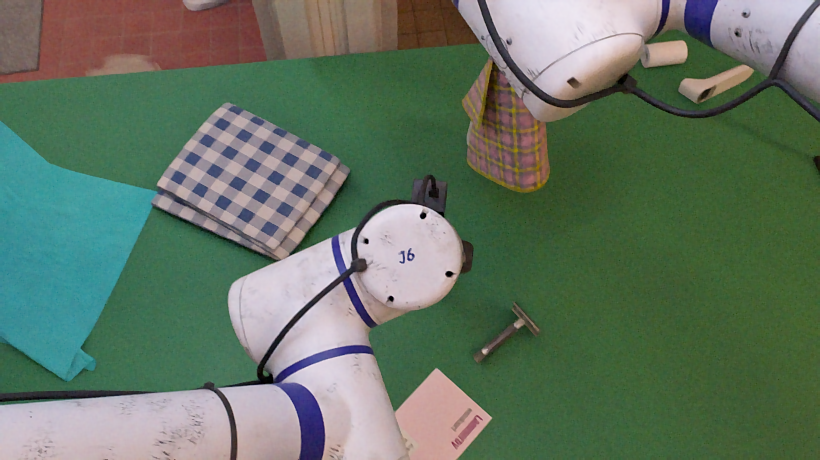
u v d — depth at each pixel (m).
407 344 1.116
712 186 1.247
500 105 0.952
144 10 2.500
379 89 1.347
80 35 2.448
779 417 1.063
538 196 1.238
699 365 1.099
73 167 1.268
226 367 1.100
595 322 1.132
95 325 1.132
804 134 1.296
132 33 2.452
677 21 0.551
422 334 1.123
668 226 1.211
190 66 2.384
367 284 0.642
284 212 1.168
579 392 1.080
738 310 1.141
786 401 1.074
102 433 0.453
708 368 1.097
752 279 1.165
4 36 2.436
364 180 1.254
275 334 0.653
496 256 1.186
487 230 1.208
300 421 0.565
